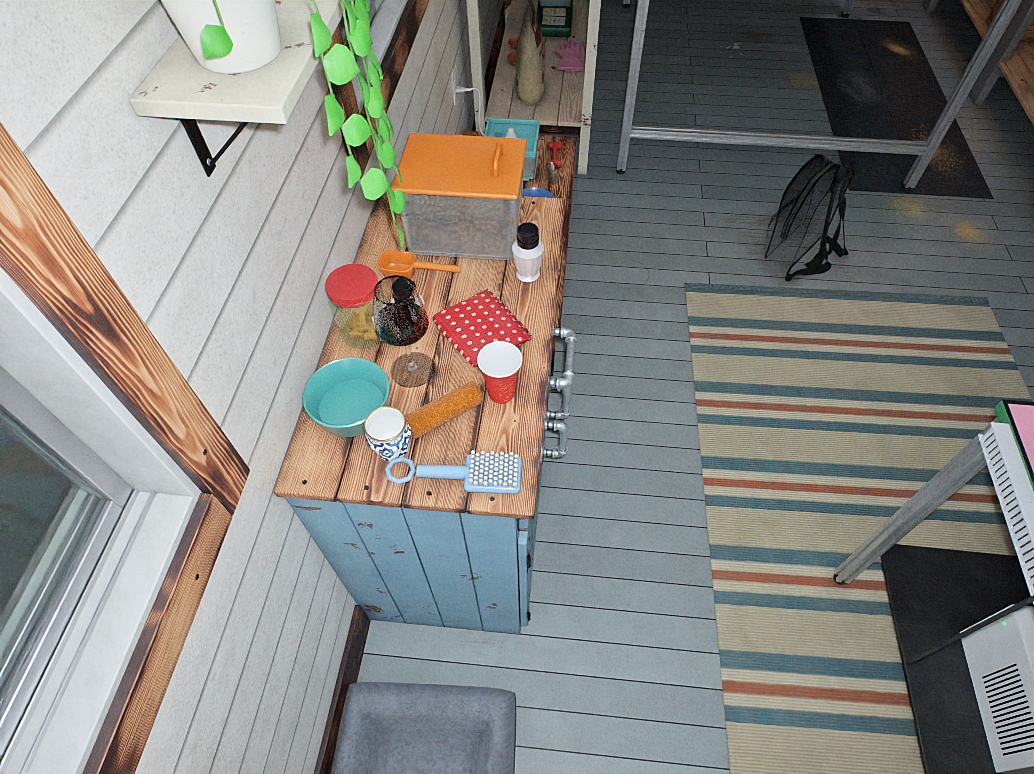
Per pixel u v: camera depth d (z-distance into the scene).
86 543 0.823
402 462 1.178
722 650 1.752
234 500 0.978
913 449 2.103
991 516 1.970
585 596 1.841
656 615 1.810
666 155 2.996
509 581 1.446
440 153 1.401
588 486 2.037
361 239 1.520
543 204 1.583
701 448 2.108
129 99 0.707
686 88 3.312
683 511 1.988
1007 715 1.372
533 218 1.554
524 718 1.664
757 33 3.624
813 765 1.598
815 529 1.948
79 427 0.769
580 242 2.668
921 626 1.566
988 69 3.119
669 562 1.896
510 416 1.234
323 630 1.468
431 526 1.238
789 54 3.496
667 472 2.064
